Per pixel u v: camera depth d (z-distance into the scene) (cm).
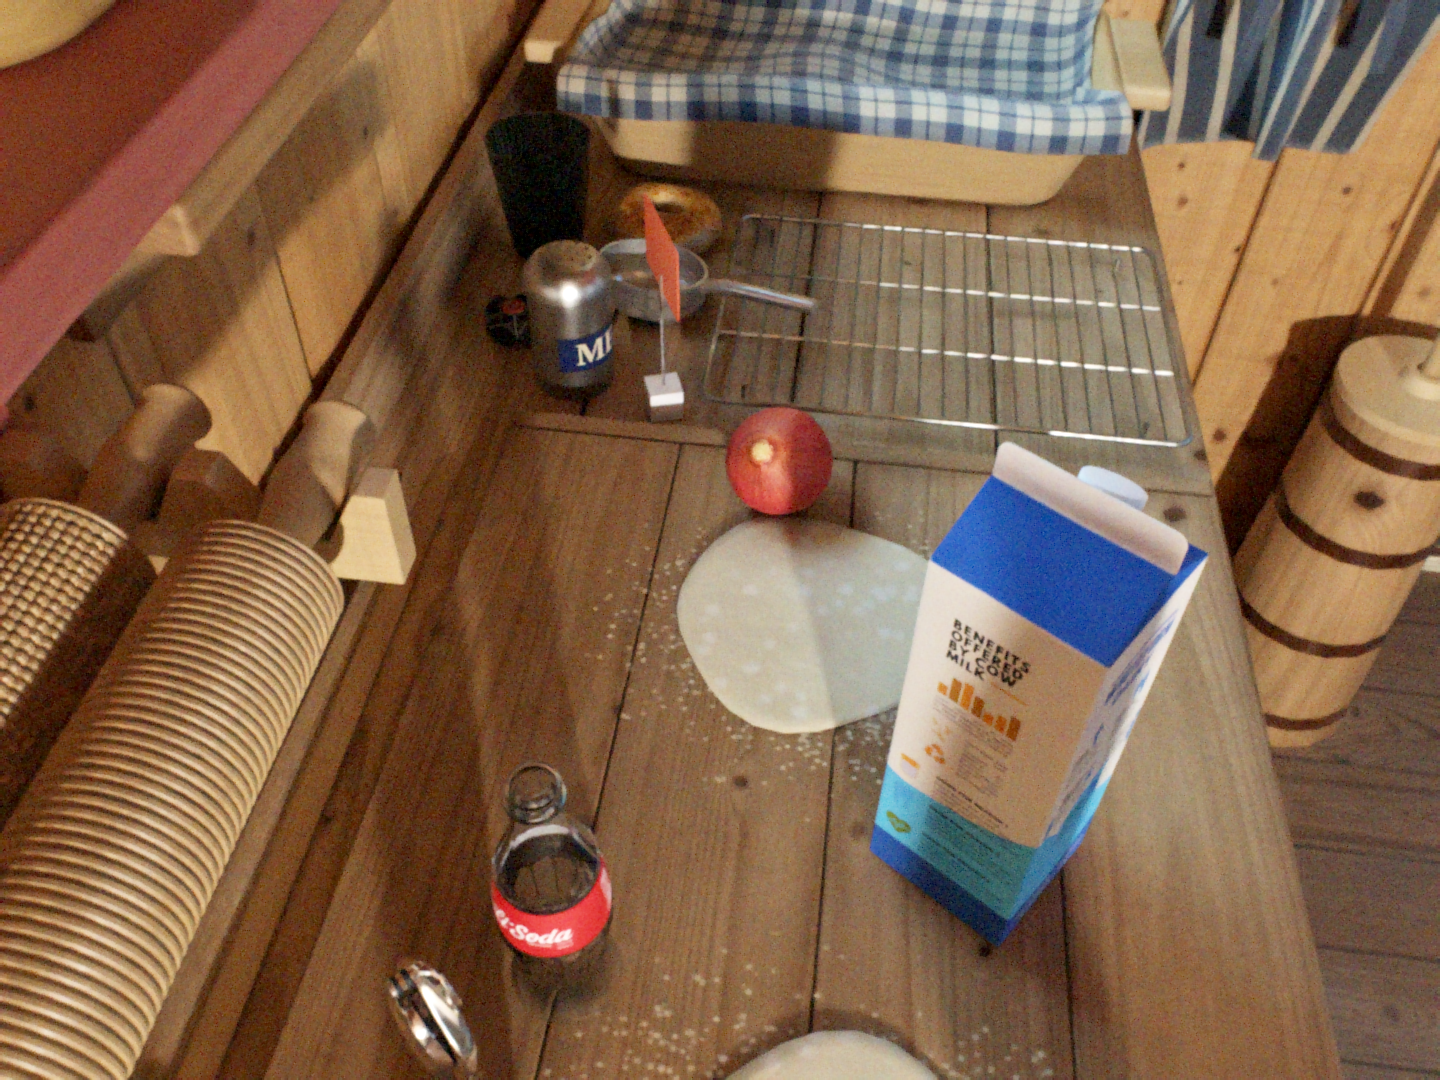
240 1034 60.2
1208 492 85.5
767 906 63.1
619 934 61.9
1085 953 61.7
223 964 62.7
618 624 76.1
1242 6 127.8
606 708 71.6
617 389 95.5
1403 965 150.5
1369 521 144.9
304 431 50.9
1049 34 120.5
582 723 70.8
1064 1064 57.8
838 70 116.3
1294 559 154.1
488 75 117.3
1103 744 53.8
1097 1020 59.3
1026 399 95.7
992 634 48.8
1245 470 172.3
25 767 40.6
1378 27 127.1
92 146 24.9
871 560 79.9
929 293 105.4
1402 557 147.7
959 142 105.2
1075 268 108.5
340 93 84.5
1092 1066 57.8
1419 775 169.8
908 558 80.1
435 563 82.3
